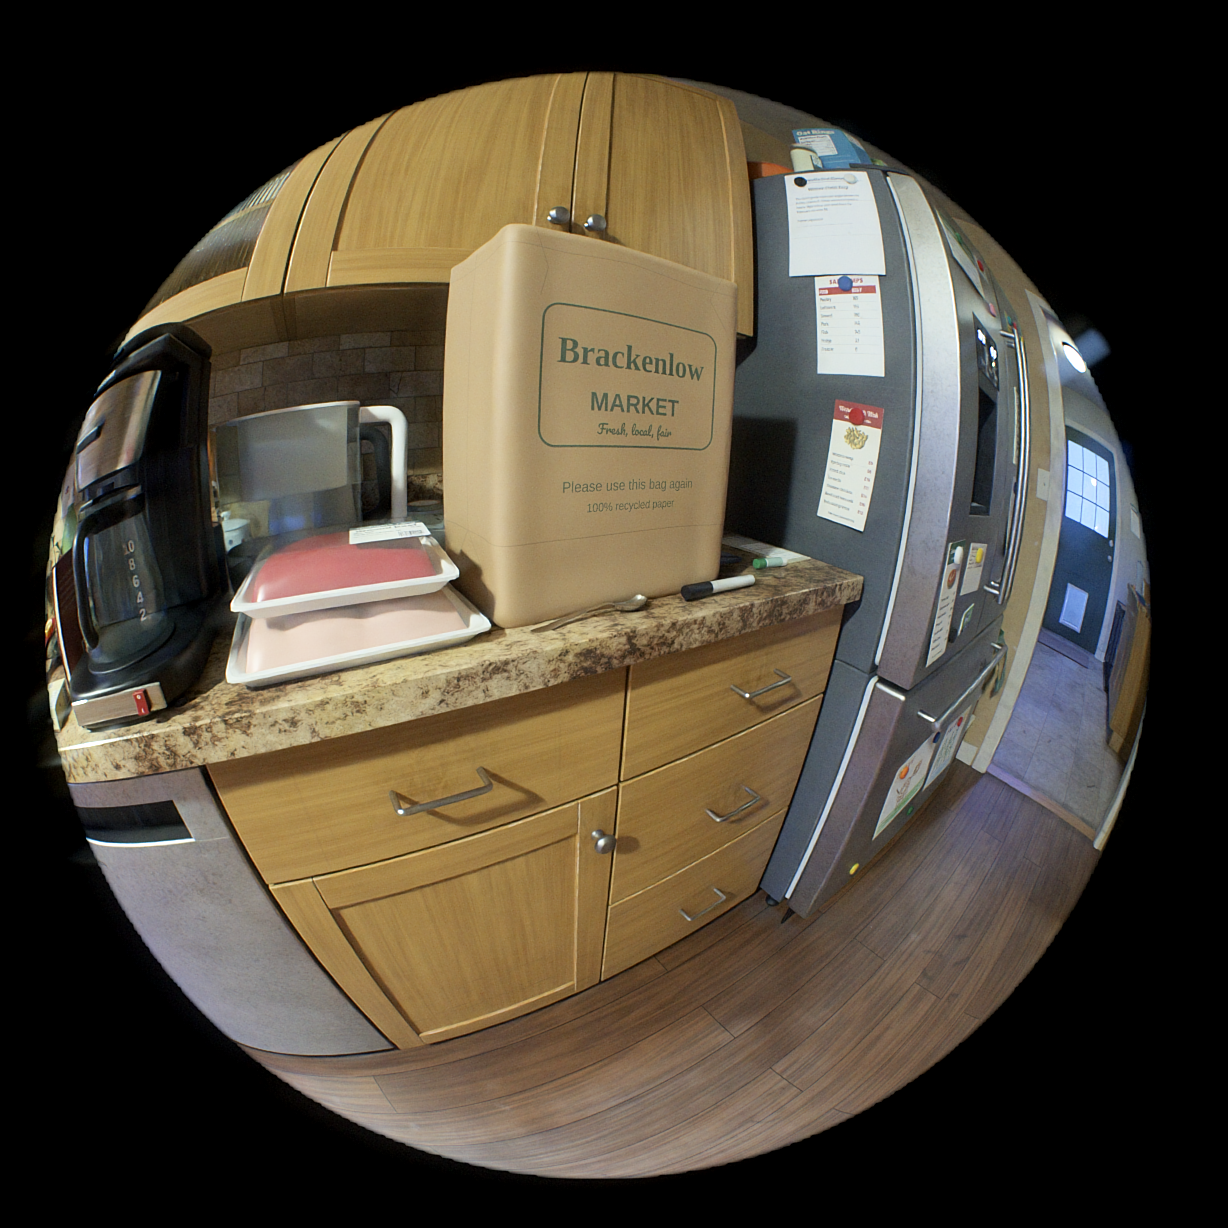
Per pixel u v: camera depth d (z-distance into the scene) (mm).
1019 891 944
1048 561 1223
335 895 449
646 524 545
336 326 658
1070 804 1222
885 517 720
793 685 780
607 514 511
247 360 643
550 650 464
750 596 621
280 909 433
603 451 481
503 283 364
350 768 417
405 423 562
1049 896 835
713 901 960
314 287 431
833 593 707
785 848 1029
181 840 330
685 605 580
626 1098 634
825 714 898
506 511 447
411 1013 603
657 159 570
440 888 537
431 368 857
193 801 332
